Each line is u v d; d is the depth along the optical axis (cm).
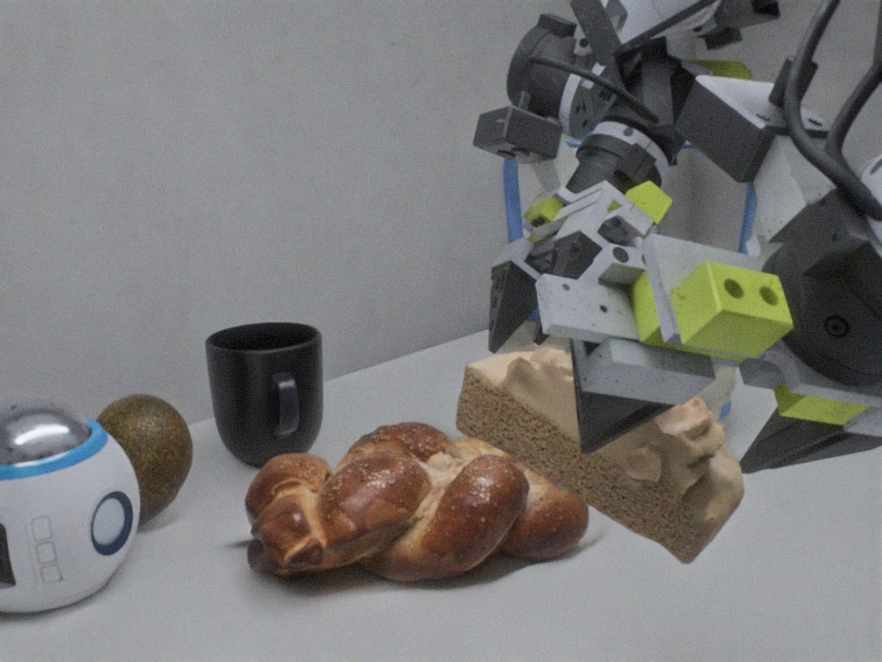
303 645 61.3
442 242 141.9
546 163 74.4
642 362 37.7
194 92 110.3
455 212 142.9
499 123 71.9
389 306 136.1
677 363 38.5
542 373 47.2
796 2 170.7
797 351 37.9
